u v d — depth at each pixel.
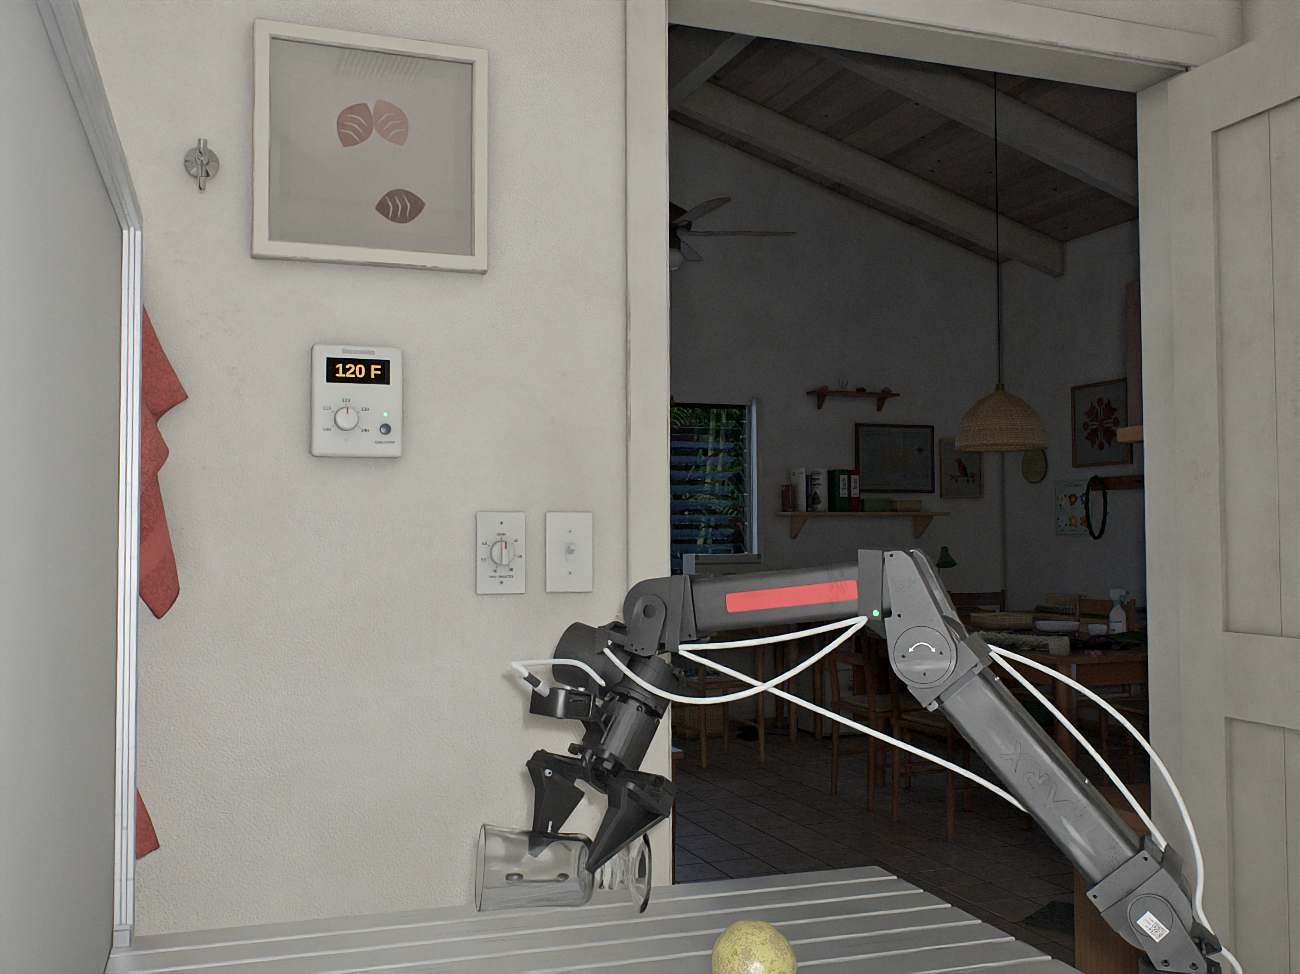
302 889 1.651
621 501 1.828
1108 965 2.614
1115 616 5.665
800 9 1.964
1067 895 4.243
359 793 1.681
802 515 7.935
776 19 2.002
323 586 1.675
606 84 1.845
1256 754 2.029
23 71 0.727
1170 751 2.248
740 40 5.988
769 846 4.924
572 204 1.820
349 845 1.674
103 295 1.163
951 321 8.547
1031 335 8.370
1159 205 2.287
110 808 1.271
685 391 7.837
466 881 1.727
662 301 1.850
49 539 0.843
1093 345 7.803
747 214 8.036
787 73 6.895
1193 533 2.150
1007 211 7.852
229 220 1.652
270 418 1.660
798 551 8.070
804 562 8.082
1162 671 2.268
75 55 0.851
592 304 1.824
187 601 1.615
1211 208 2.118
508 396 1.775
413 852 1.703
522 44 1.803
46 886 0.844
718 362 7.924
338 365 1.671
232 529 1.638
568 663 1.156
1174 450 2.246
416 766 1.709
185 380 1.625
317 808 1.661
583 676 1.191
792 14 1.983
